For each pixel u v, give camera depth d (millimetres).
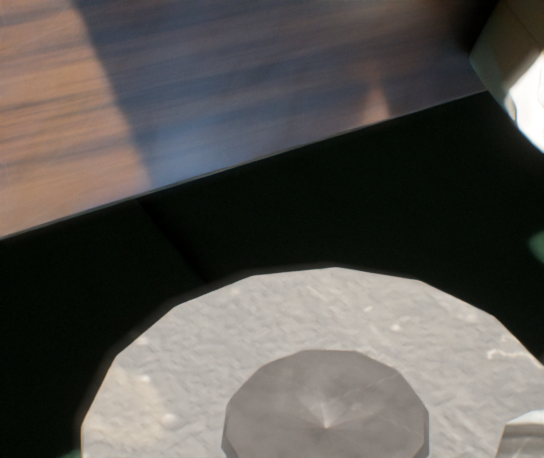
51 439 574
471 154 877
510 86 418
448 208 824
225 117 366
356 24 386
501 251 818
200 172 374
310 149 801
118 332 634
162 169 359
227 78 355
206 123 361
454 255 794
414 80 435
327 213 767
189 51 335
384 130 850
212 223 716
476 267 796
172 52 330
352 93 410
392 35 406
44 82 302
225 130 370
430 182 834
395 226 787
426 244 789
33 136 311
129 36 314
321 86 394
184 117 352
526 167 898
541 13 411
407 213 801
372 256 758
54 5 288
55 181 328
